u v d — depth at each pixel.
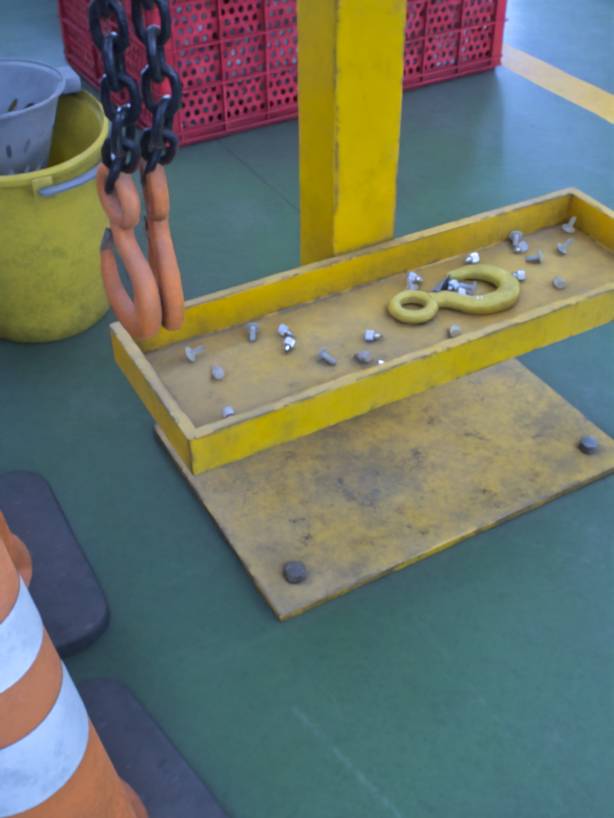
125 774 0.836
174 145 0.697
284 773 0.861
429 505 1.099
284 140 1.866
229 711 0.910
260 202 1.674
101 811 0.699
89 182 1.260
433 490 1.117
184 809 0.812
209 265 1.517
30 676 0.591
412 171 1.763
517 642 0.968
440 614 0.996
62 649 0.945
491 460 1.155
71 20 2.067
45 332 1.348
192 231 1.599
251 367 0.980
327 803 0.839
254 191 1.706
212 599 1.012
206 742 0.885
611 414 1.237
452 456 1.161
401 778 0.856
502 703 0.914
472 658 0.954
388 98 0.982
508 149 1.833
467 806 0.836
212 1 1.711
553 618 0.991
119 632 0.980
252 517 1.086
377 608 1.002
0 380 1.297
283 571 1.025
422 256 1.115
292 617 0.994
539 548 1.064
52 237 1.252
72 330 1.364
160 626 0.986
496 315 1.049
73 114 1.414
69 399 1.266
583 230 1.183
